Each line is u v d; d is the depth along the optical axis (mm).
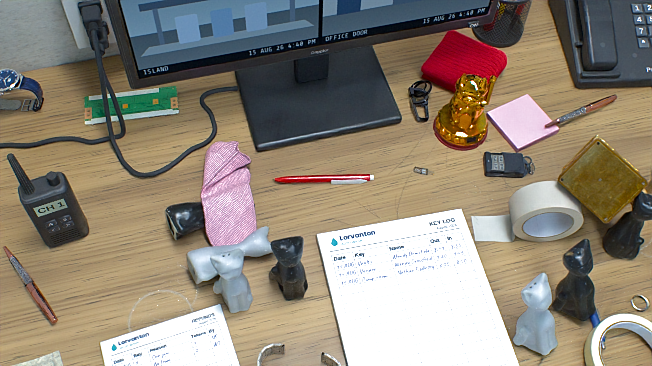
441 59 1141
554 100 1141
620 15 1174
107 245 989
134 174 1042
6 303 941
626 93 1152
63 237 972
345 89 1126
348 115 1099
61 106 1114
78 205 951
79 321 930
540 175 1065
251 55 1005
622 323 911
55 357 901
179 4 901
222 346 908
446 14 1041
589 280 901
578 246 879
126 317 934
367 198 1038
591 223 1023
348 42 1036
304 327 932
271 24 968
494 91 1149
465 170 1067
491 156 1068
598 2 1135
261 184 1046
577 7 1176
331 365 900
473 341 914
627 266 988
